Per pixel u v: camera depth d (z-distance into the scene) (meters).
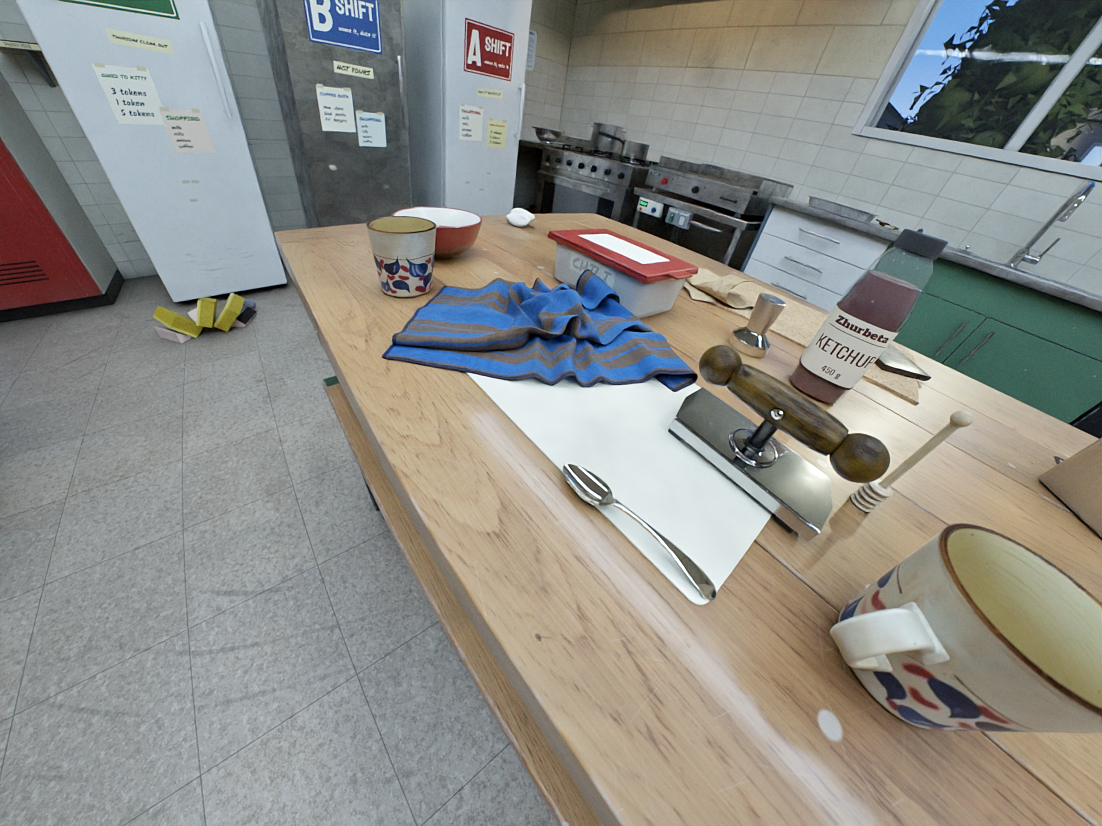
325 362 1.507
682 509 0.246
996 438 0.393
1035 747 0.146
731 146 2.132
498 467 0.256
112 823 0.456
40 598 0.664
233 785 0.521
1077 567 0.243
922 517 0.268
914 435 0.368
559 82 2.889
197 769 0.526
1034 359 1.088
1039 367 1.083
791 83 1.763
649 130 2.518
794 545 0.233
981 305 1.160
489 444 0.272
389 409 0.286
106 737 0.529
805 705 0.157
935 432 0.381
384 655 0.725
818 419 0.225
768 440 0.267
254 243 1.757
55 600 0.668
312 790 0.536
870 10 1.417
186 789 0.504
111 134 1.201
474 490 0.238
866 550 0.236
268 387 1.331
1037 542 0.260
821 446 0.224
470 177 2.324
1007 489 0.314
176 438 1.071
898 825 0.122
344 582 0.831
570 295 0.417
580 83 2.810
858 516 0.261
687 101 2.229
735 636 0.181
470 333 0.379
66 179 1.507
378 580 0.851
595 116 2.826
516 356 0.366
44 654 0.595
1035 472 0.345
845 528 0.250
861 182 1.693
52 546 0.749
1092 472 0.289
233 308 1.557
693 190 1.819
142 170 1.318
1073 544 0.263
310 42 1.422
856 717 0.154
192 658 0.648
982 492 0.304
